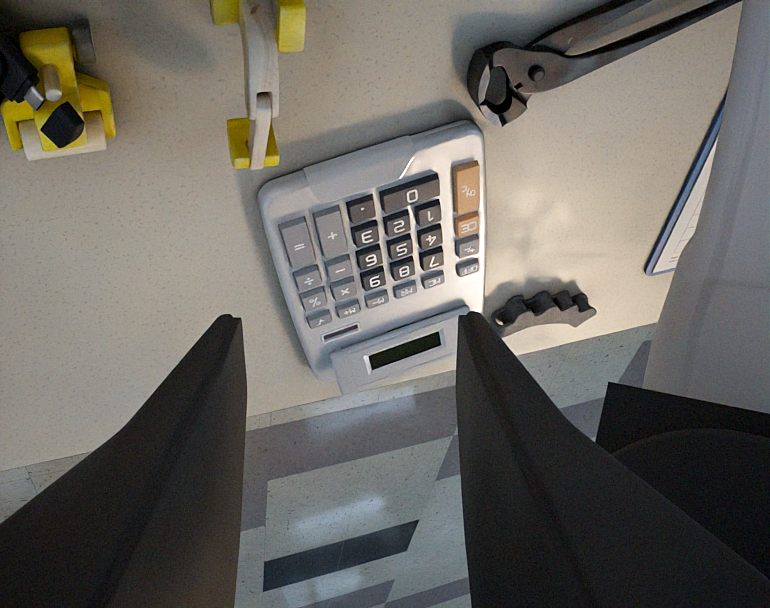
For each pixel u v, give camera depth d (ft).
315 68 1.174
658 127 1.567
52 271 1.290
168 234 1.323
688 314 0.430
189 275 1.417
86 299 1.368
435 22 1.186
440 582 11.855
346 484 7.982
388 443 7.606
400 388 6.875
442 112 1.333
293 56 1.144
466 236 1.554
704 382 0.412
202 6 1.032
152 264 1.362
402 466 8.125
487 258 1.702
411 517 9.325
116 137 1.140
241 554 8.422
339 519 8.611
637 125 1.539
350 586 10.509
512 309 1.847
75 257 1.286
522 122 1.420
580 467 0.212
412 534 9.787
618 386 0.449
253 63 0.939
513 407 0.243
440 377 6.978
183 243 1.351
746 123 0.457
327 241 1.403
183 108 1.144
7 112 0.998
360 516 8.753
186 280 1.424
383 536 9.485
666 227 1.848
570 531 0.187
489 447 0.254
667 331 0.438
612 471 0.210
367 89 1.239
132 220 1.271
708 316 0.422
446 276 1.632
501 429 0.236
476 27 1.220
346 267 1.476
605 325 2.135
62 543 0.181
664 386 0.429
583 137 1.510
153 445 0.221
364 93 1.243
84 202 1.208
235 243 1.397
